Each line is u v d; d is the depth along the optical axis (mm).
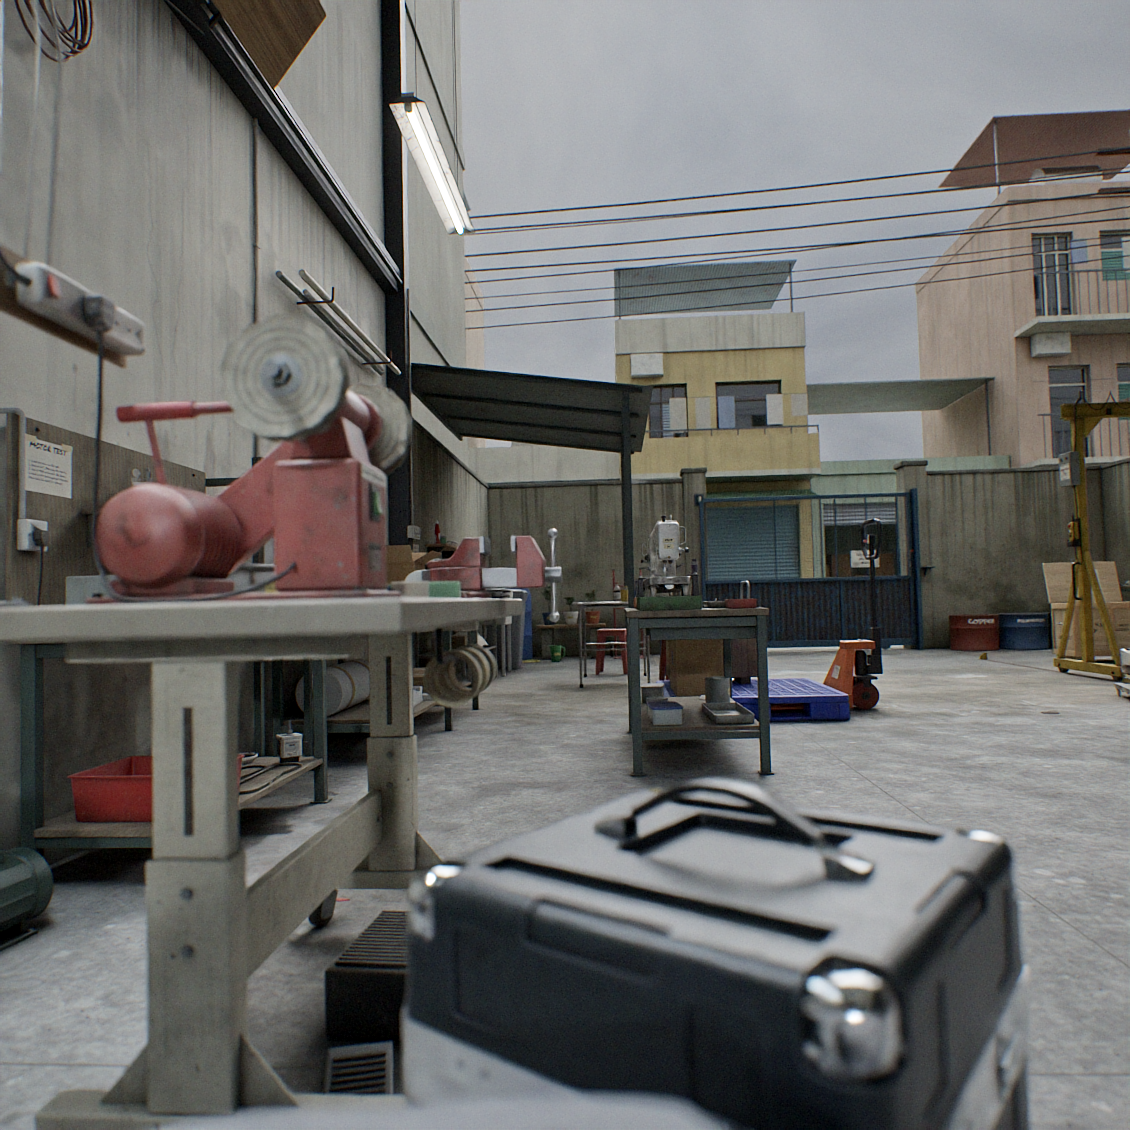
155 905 1046
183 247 3401
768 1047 482
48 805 2507
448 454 8791
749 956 505
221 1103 1032
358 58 5921
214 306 3658
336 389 1013
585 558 11390
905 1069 470
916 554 10942
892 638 11016
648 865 679
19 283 1034
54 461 2457
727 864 719
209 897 1043
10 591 2268
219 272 3713
